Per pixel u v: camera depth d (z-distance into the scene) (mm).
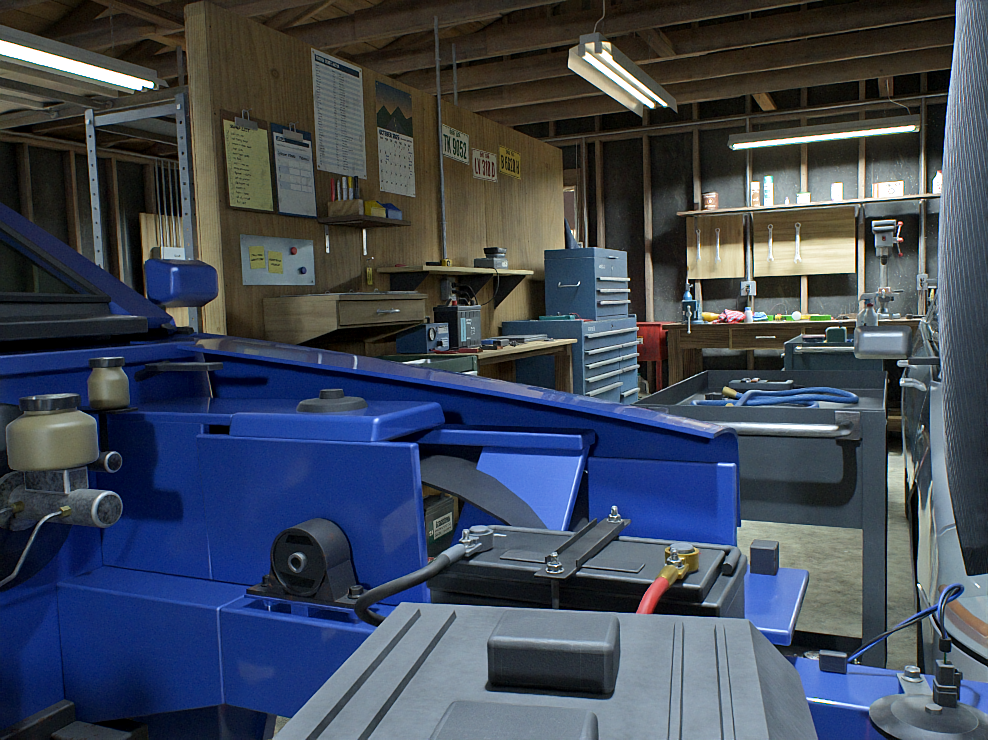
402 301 3247
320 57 3282
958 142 610
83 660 1124
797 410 1563
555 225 5571
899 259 6372
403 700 368
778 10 6565
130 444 1158
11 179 6466
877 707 686
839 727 731
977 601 1350
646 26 4440
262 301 2989
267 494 1054
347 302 2920
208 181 2803
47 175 6740
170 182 7689
